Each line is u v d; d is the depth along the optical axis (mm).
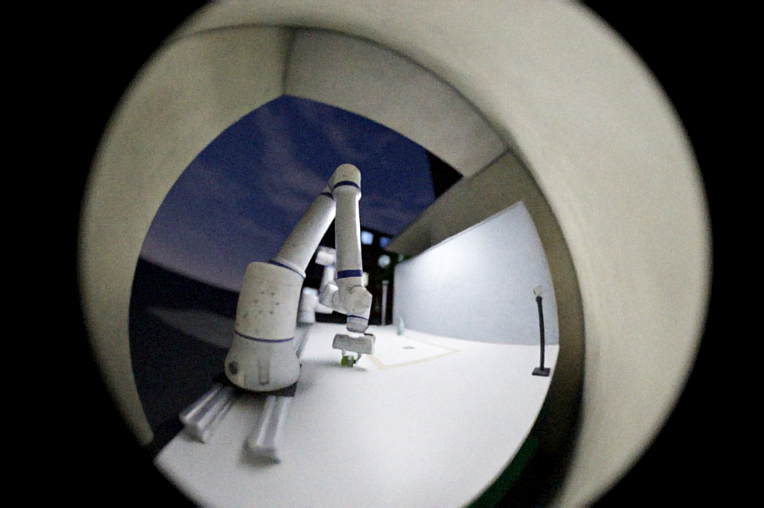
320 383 309
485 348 679
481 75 134
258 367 175
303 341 586
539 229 703
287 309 271
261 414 98
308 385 282
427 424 180
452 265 1280
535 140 198
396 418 203
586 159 61
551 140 122
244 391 149
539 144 191
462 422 170
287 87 477
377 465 82
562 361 385
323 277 1424
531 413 123
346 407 226
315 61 359
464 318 1029
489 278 923
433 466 76
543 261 604
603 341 98
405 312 1793
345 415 197
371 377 402
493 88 153
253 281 229
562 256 548
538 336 527
